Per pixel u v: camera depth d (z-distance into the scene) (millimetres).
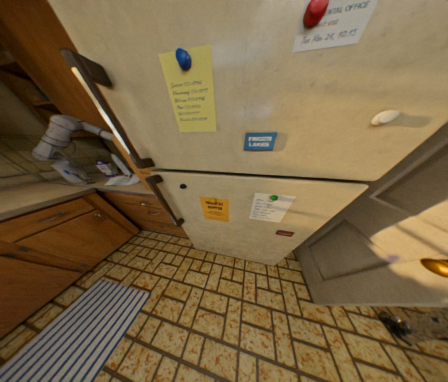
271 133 228
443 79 147
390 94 165
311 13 130
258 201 382
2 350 536
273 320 631
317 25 140
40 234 584
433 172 328
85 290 756
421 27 127
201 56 179
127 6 161
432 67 143
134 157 302
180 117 249
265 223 464
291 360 514
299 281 811
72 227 692
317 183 290
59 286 677
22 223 532
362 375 482
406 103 167
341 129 204
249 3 139
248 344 555
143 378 473
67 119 580
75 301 701
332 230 660
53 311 661
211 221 552
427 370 493
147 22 167
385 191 440
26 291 570
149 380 469
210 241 748
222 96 208
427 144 348
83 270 784
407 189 376
